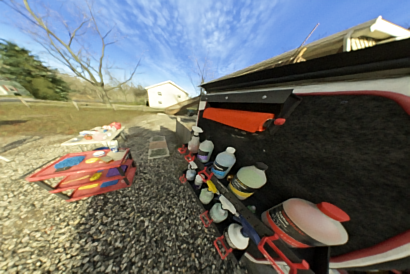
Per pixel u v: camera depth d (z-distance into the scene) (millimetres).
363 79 179
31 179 753
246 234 365
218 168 398
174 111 9857
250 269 523
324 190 212
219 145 492
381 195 159
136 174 1603
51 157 1842
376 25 2067
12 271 654
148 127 4521
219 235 464
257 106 297
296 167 245
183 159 2164
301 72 215
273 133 273
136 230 914
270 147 289
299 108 222
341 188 192
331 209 177
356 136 168
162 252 796
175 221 1014
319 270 191
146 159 2034
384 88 144
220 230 492
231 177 407
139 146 2576
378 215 164
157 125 5071
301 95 214
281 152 267
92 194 1111
